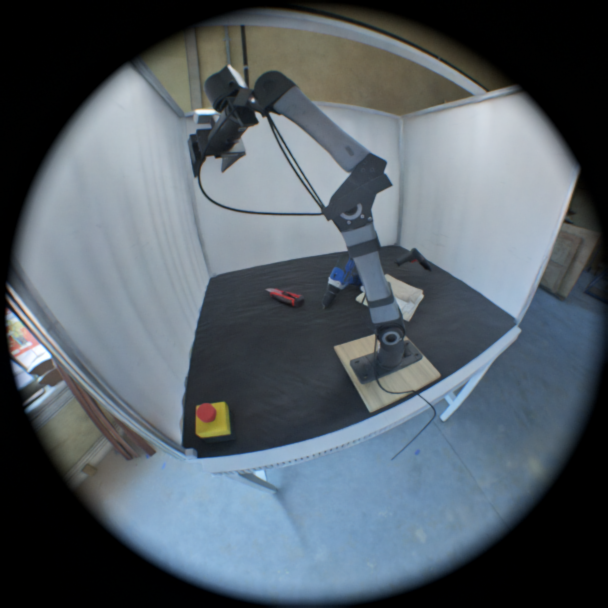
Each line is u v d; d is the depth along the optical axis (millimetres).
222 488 766
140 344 311
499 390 1064
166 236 504
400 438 987
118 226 263
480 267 712
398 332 384
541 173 321
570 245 1575
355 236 316
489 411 958
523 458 613
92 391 147
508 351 1347
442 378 428
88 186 168
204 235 914
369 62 773
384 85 896
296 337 606
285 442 344
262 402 426
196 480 780
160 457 854
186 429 352
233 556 462
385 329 392
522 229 459
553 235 344
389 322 393
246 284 915
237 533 561
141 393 265
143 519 513
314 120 221
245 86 217
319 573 415
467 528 450
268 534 571
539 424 728
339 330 620
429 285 815
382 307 376
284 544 531
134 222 324
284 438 352
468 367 440
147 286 370
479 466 688
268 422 383
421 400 393
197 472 825
